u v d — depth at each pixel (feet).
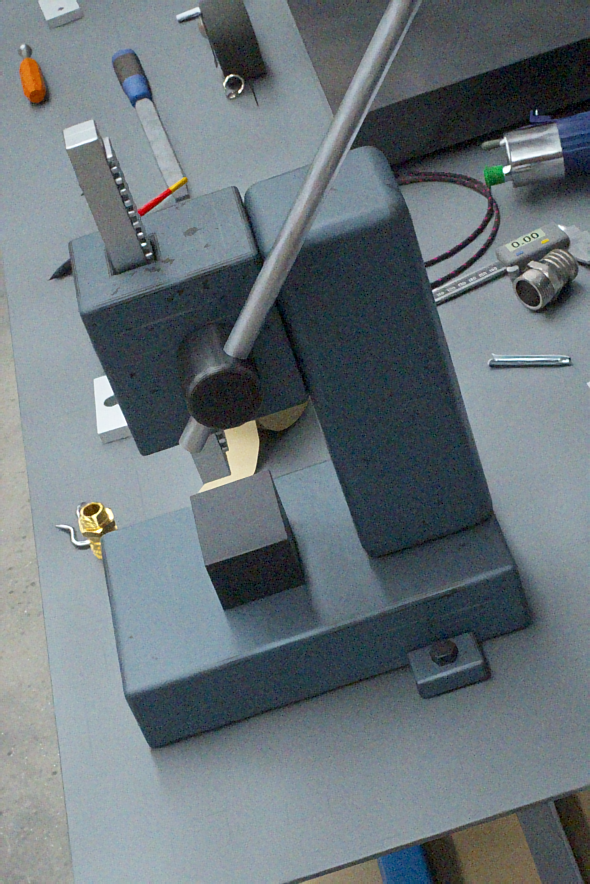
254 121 6.578
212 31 6.668
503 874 6.848
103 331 3.988
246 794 4.369
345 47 6.261
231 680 4.445
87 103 6.995
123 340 4.010
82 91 7.073
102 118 6.882
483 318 5.429
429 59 6.060
